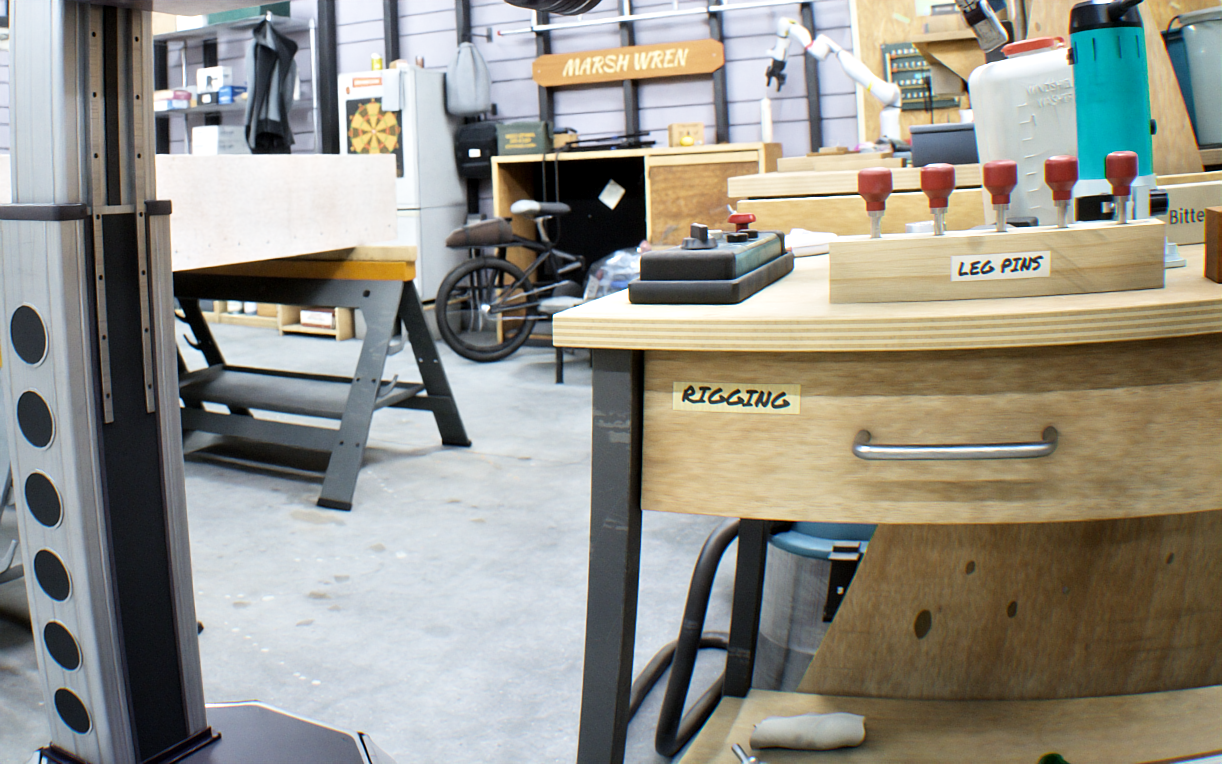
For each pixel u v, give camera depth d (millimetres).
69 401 936
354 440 2784
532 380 4322
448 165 5748
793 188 1711
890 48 4431
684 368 634
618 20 5272
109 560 951
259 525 2567
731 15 5065
